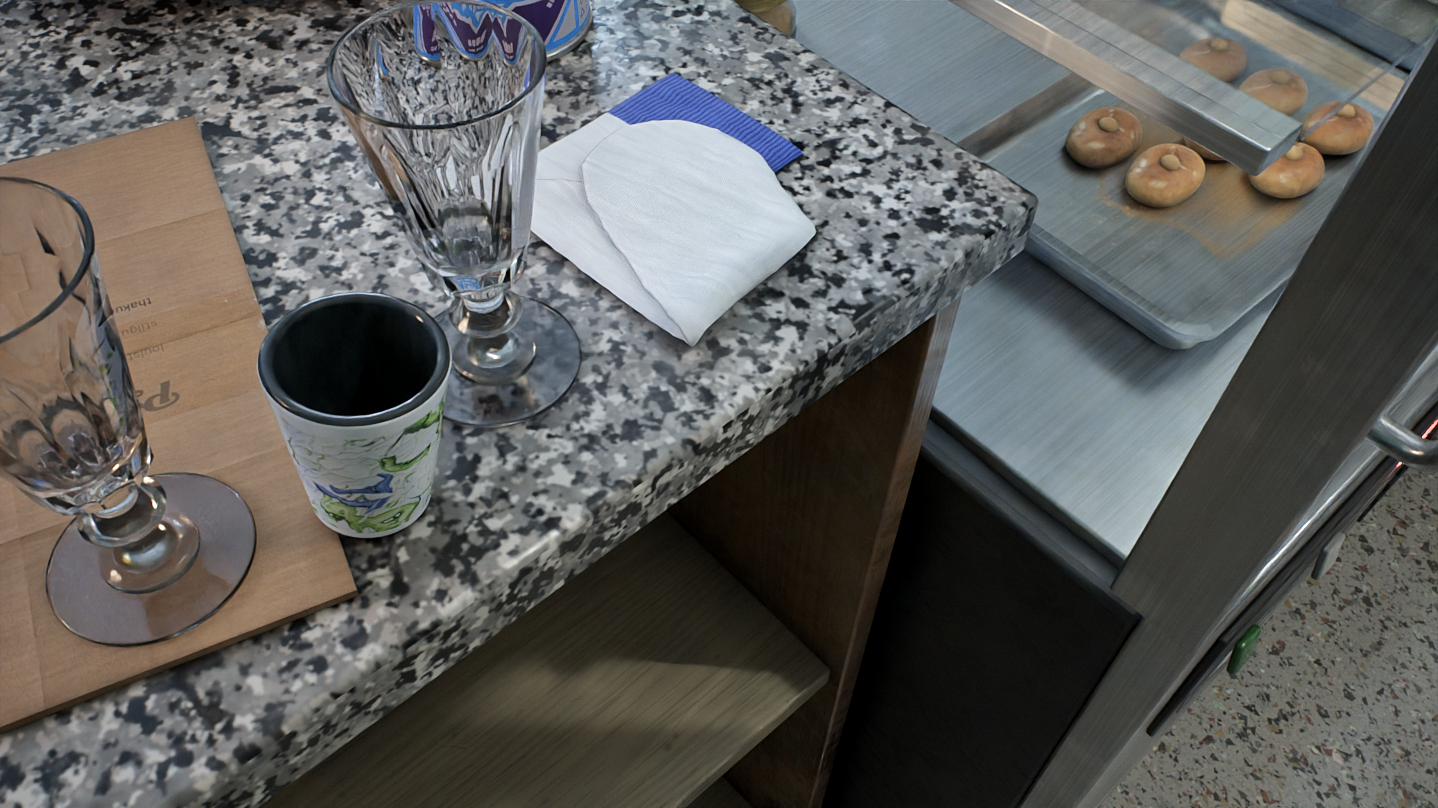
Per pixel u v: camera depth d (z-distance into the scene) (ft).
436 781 2.421
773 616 2.677
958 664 2.454
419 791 2.407
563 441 1.223
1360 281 1.277
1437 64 1.098
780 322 1.335
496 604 1.141
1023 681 2.288
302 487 1.164
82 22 1.662
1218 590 1.713
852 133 1.548
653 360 1.295
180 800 0.984
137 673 1.037
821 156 1.518
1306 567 2.593
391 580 1.115
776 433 2.202
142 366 1.256
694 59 1.642
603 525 1.195
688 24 1.694
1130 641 1.955
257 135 1.517
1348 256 1.272
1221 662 2.434
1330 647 4.556
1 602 1.077
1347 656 4.534
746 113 1.569
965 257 1.424
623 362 1.292
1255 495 1.559
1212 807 4.153
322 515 1.113
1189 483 1.642
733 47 1.661
